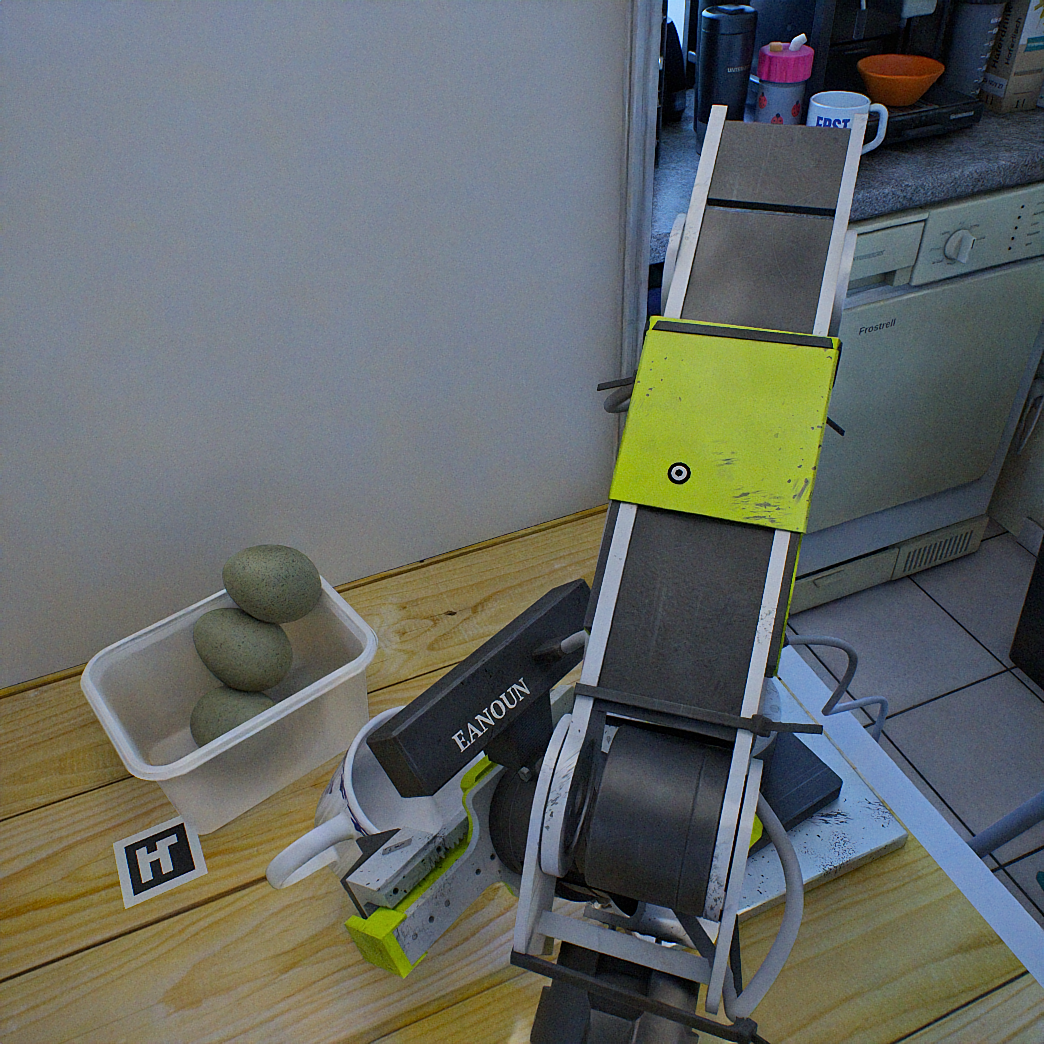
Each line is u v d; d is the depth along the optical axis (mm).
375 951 405
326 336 733
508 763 421
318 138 645
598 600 333
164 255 649
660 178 1372
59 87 568
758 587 324
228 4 578
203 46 586
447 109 668
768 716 630
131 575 789
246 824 694
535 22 658
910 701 1702
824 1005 582
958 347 1546
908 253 1391
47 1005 599
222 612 710
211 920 638
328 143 649
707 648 322
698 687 319
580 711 323
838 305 348
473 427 842
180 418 724
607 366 862
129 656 704
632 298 804
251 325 704
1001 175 1384
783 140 370
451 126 677
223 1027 585
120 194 616
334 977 606
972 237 1386
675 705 315
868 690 1725
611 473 944
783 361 342
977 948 606
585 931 337
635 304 815
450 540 910
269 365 728
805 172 364
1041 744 1621
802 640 613
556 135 712
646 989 345
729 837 295
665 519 338
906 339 1486
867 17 1418
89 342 663
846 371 1477
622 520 339
